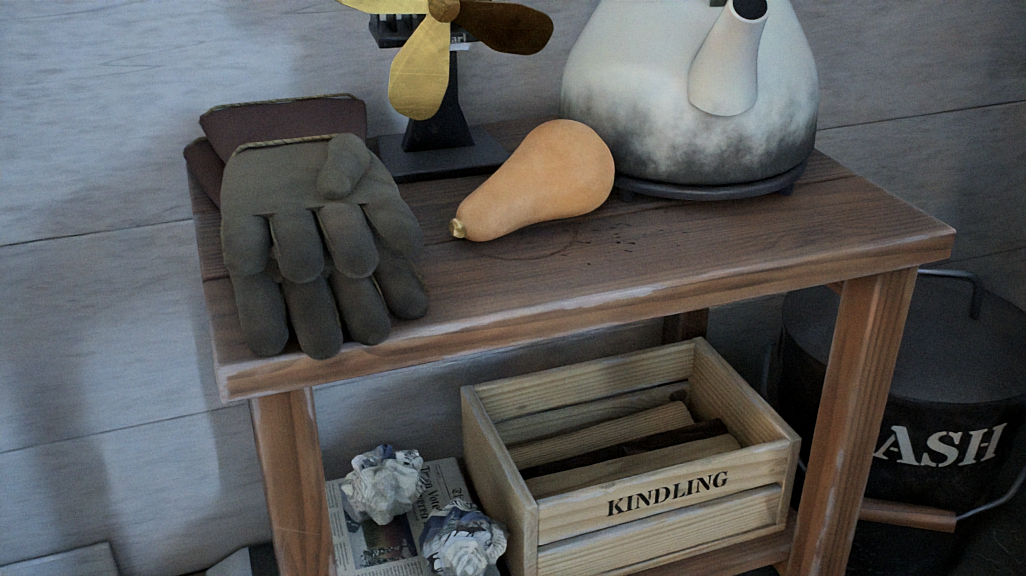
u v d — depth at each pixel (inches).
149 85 28.99
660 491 29.97
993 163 43.02
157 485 35.93
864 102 38.85
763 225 25.38
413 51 26.46
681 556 31.89
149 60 28.65
